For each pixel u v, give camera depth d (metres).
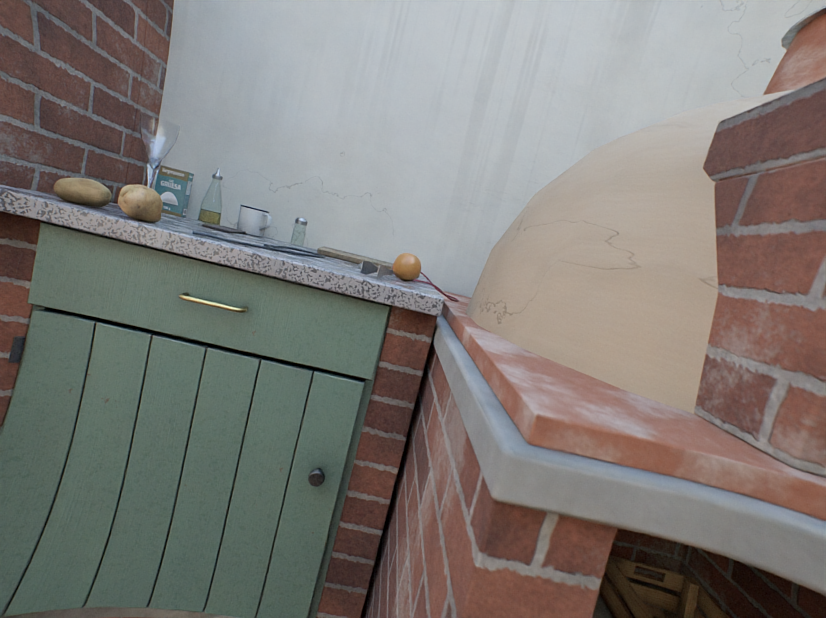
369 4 1.439
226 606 1.040
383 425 1.023
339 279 0.930
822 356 0.447
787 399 0.465
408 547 0.781
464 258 1.547
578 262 0.717
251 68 1.449
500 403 0.523
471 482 0.506
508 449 0.400
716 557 1.459
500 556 0.429
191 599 1.034
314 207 1.508
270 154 1.482
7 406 0.987
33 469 0.984
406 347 1.003
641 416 0.498
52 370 0.960
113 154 1.280
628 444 0.420
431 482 0.721
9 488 0.987
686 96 1.510
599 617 1.354
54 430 0.976
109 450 0.986
